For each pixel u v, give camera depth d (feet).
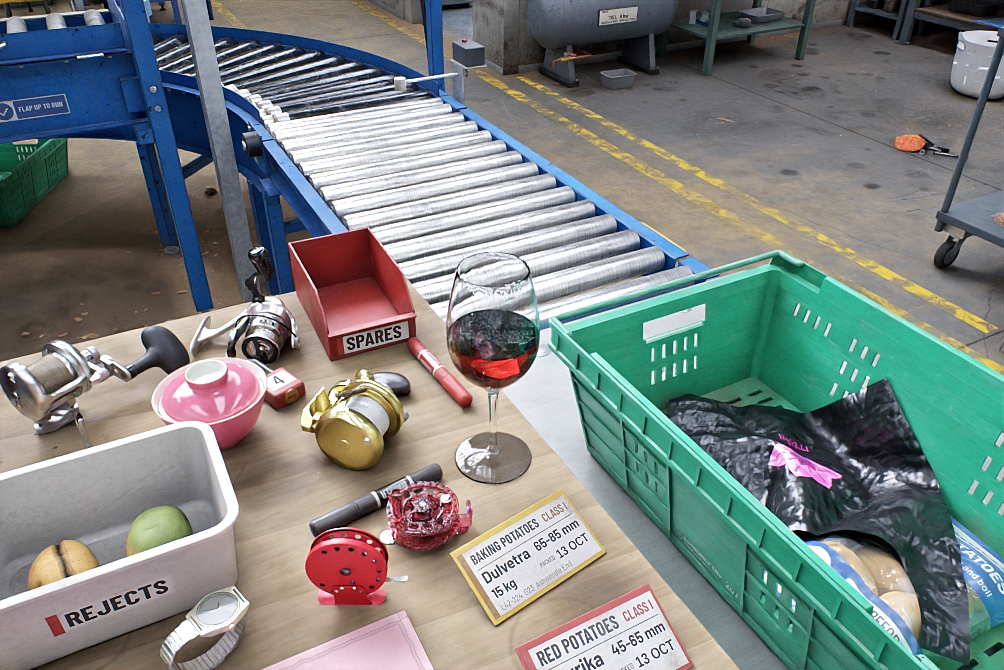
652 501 3.200
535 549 2.302
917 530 2.883
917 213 10.387
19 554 2.306
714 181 11.217
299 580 2.276
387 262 3.376
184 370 2.767
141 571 2.010
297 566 2.317
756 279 3.797
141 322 8.150
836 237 9.809
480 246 5.228
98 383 3.030
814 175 11.413
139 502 2.415
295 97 7.818
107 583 1.980
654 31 15.207
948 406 3.165
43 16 7.591
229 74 8.517
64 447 2.733
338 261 3.566
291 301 3.526
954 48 17.220
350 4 20.540
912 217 10.288
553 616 2.180
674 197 10.763
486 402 2.947
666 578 3.044
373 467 2.659
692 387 3.844
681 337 3.694
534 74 15.459
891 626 2.601
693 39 17.083
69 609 1.969
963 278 8.988
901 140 12.364
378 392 2.646
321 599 2.214
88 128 6.779
